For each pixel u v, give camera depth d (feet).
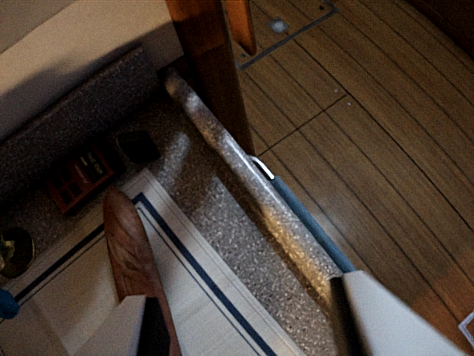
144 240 1.745
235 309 1.685
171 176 1.921
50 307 1.765
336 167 5.089
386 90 5.380
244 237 1.788
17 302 1.787
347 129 5.246
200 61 2.102
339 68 5.570
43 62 1.575
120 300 1.662
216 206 1.849
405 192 4.879
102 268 1.805
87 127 1.930
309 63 5.646
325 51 5.690
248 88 5.607
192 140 1.973
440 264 4.529
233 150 1.821
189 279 1.749
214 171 1.906
